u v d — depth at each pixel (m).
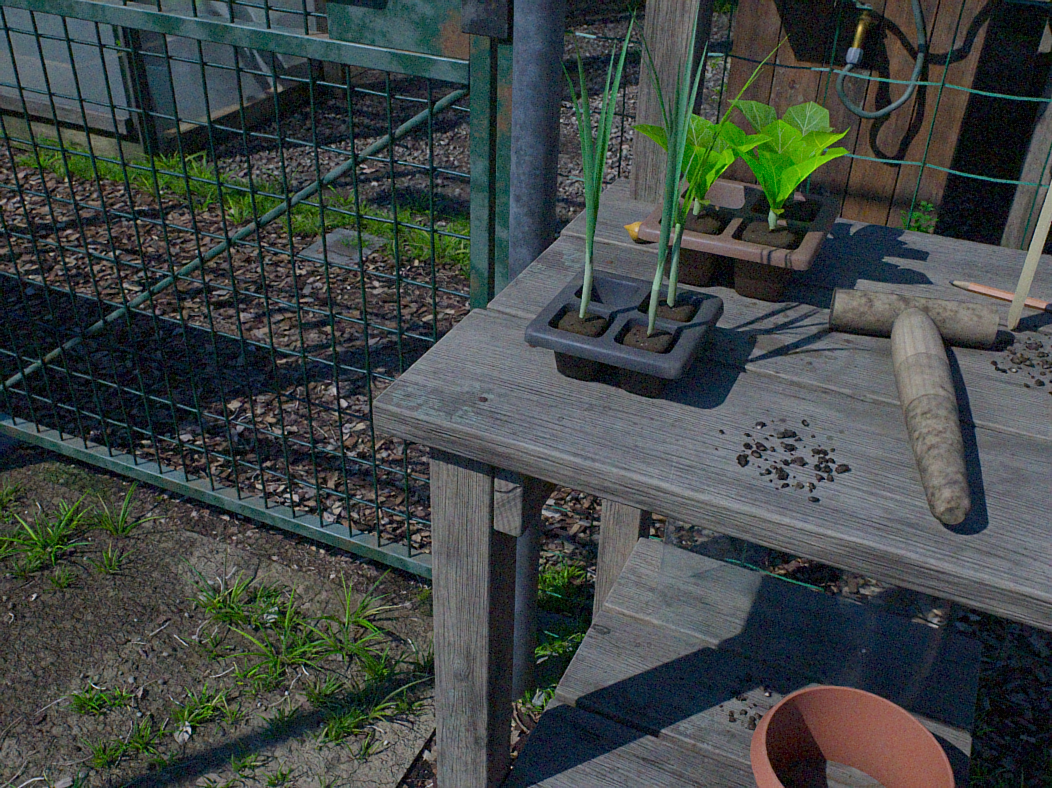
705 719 0.950
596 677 0.988
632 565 1.123
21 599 1.569
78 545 1.675
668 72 0.904
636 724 0.948
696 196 0.801
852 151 2.428
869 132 2.392
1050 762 1.359
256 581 1.614
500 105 1.070
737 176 2.571
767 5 2.353
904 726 0.861
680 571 1.118
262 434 1.946
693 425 0.656
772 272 0.785
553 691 1.448
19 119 3.198
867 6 2.224
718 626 1.050
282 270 2.530
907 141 2.368
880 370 0.721
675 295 0.701
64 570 1.626
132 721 1.381
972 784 1.317
